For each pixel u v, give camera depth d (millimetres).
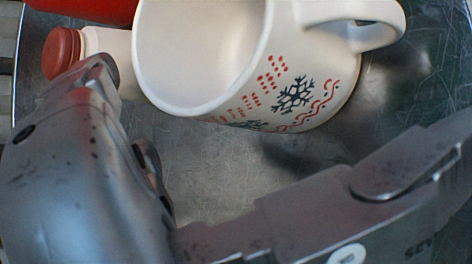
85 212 56
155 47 187
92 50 222
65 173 61
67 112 79
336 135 209
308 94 168
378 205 64
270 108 160
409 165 70
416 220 62
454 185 72
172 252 70
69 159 64
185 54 209
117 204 60
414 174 67
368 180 71
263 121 173
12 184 60
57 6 258
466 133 73
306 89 163
